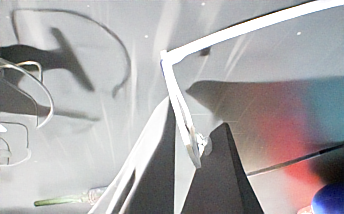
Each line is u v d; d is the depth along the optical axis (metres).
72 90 0.163
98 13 0.122
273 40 0.136
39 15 0.122
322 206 0.265
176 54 0.122
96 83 0.158
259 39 0.135
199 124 0.195
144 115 0.185
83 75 0.153
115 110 0.180
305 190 0.305
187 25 0.128
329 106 0.181
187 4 0.119
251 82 0.160
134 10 0.121
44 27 0.127
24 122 0.189
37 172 0.254
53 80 0.156
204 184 0.161
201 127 0.198
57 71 0.150
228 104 0.177
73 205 0.331
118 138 0.208
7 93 0.164
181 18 0.125
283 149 0.227
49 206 0.332
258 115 0.187
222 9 0.122
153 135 0.141
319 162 0.248
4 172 0.252
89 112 0.181
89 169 0.251
